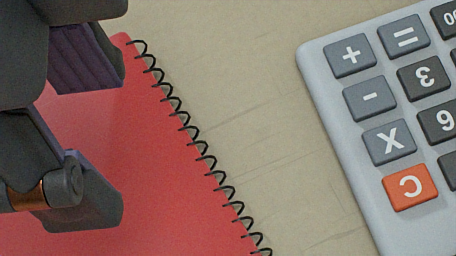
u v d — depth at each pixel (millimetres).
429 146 492
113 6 259
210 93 518
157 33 528
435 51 508
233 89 519
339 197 501
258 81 520
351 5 533
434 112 492
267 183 503
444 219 481
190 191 490
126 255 480
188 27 529
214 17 531
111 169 494
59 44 352
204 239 483
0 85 251
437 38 510
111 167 494
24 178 305
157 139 498
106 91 506
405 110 498
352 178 490
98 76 372
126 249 481
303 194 502
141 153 496
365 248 493
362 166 489
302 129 512
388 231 479
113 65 369
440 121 491
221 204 488
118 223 354
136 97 505
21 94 257
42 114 502
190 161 495
